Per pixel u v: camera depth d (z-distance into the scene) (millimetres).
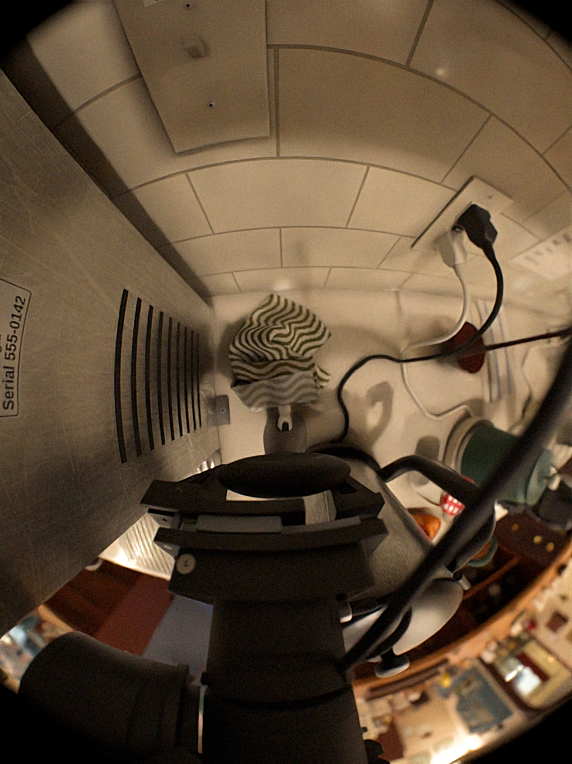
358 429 289
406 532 103
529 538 565
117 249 89
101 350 85
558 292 200
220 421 280
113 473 82
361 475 194
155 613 657
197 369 226
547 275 165
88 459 67
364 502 92
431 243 173
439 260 209
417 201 122
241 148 81
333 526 68
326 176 109
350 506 91
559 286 180
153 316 139
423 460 180
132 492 93
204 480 105
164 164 78
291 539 58
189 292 206
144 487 106
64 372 60
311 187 120
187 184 100
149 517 227
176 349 178
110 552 237
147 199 101
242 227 161
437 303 317
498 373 307
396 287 302
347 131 70
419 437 291
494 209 98
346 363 298
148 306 132
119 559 237
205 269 222
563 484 133
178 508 67
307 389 267
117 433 92
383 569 77
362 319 306
